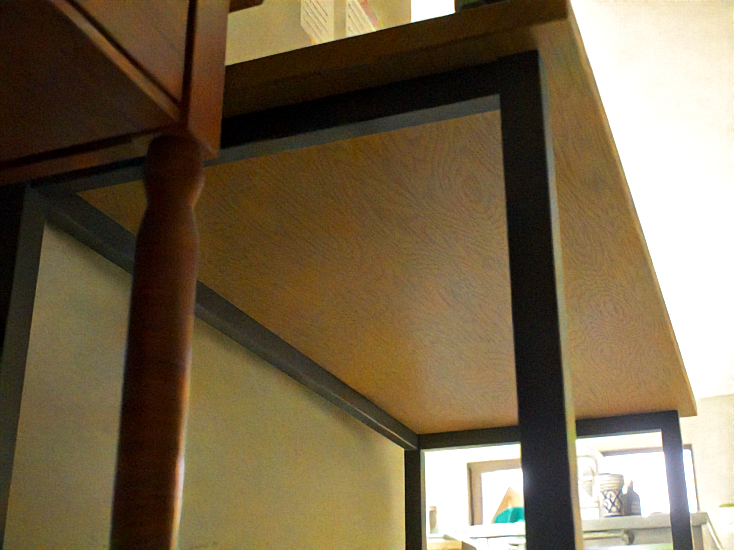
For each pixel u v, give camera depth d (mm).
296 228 1048
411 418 1764
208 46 665
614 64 3690
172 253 601
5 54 558
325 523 1584
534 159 723
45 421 986
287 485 1475
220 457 1301
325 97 816
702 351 6781
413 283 1187
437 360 1459
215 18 680
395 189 967
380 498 1829
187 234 611
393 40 770
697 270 5485
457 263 1133
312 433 1585
